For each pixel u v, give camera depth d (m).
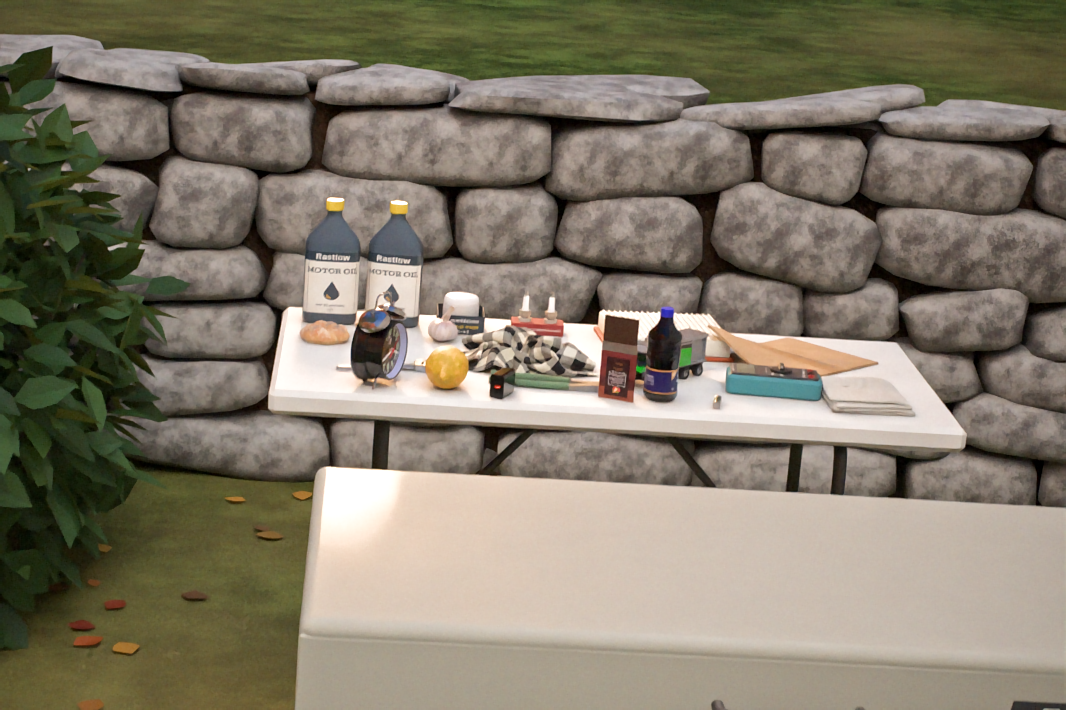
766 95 6.613
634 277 6.139
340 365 4.459
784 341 4.883
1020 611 3.288
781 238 6.108
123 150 5.977
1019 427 6.248
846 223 6.118
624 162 6.032
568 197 6.078
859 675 3.121
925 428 4.381
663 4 8.454
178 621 5.254
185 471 6.239
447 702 3.102
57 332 5.072
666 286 6.129
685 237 6.089
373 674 3.087
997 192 6.103
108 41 6.652
